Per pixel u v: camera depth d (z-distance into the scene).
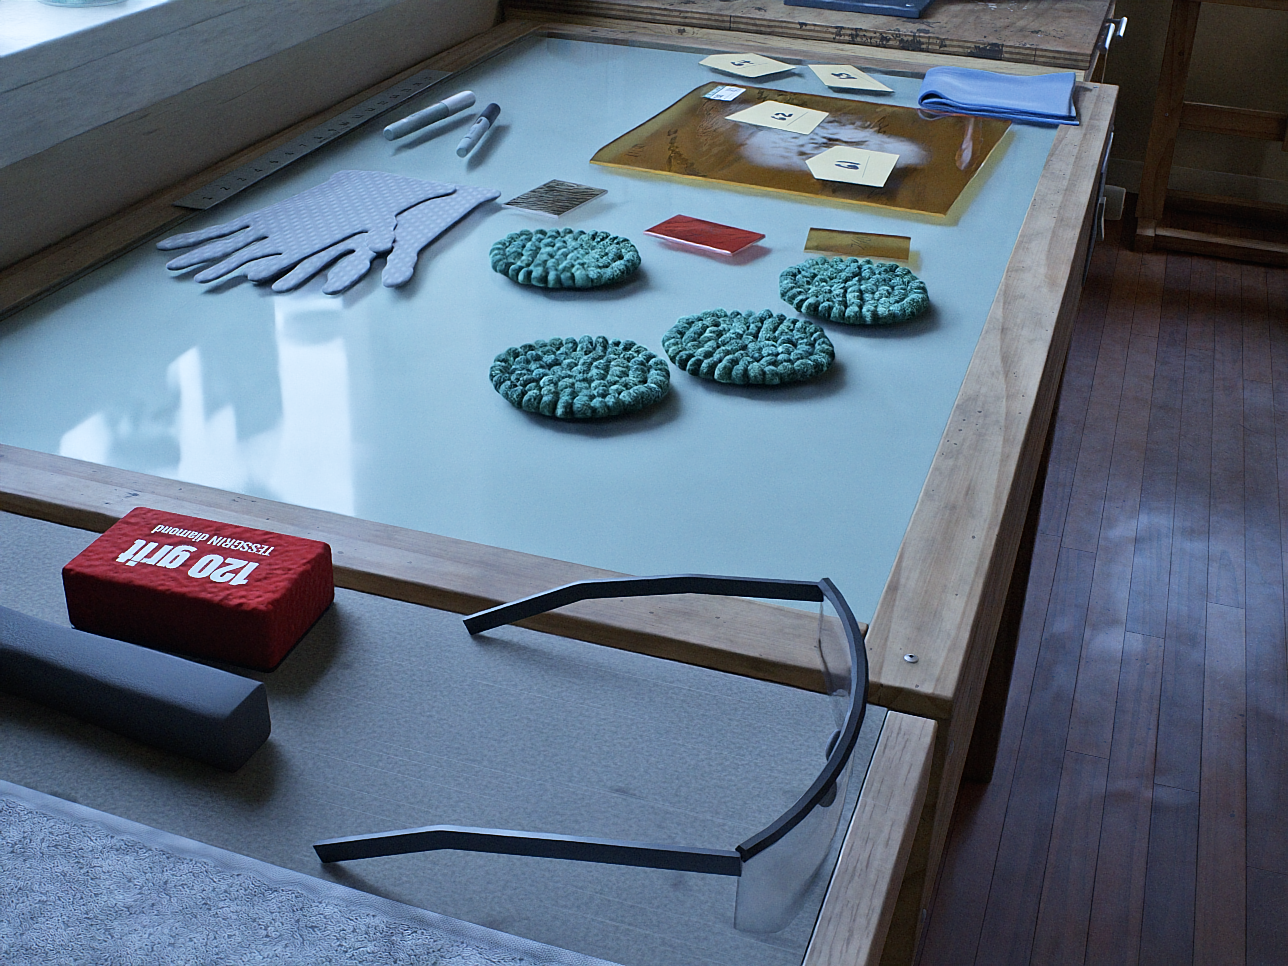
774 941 0.472
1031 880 1.802
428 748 0.549
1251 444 2.830
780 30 1.742
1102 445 2.805
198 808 0.517
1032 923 1.740
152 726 0.537
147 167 1.240
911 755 0.554
